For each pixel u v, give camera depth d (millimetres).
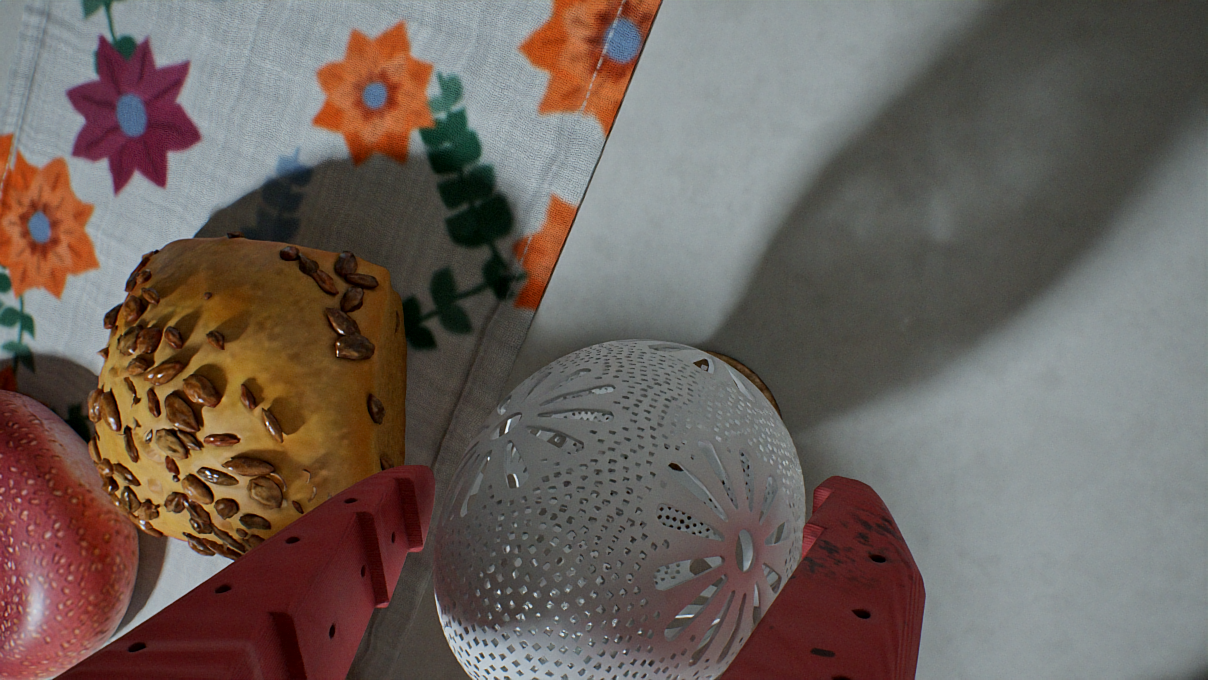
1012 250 170
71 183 240
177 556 241
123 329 180
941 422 177
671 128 188
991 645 178
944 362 176
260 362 167
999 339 172
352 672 227
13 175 246
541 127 196
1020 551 175
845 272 180
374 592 103
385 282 187
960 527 178
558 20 192
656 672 91
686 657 94
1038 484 173
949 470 178
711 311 189
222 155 223
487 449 104
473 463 105
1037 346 170
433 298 209
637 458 96
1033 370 171
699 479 99
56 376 248
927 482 179
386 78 207
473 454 107
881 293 178
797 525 117
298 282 177
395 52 205
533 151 197
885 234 177
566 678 85
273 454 168
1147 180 162
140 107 230
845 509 95
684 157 188
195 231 228
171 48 225
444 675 219
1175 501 165
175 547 241
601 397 106
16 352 252
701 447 167
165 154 229
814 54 178
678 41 186
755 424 116
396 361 200
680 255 190
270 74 216
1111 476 168
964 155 171
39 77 239
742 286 187
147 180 231
